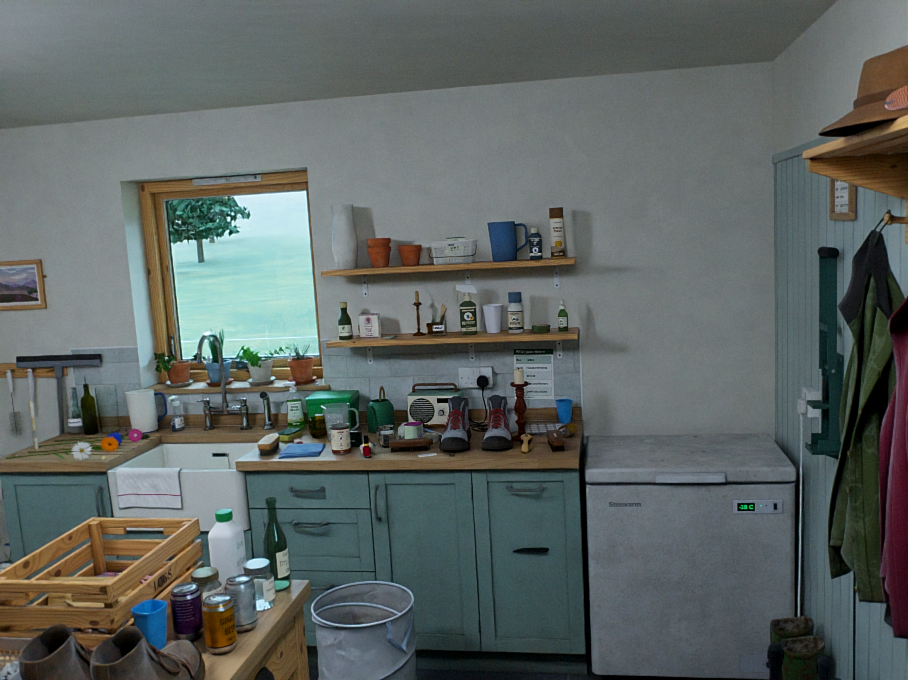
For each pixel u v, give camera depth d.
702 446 3.280
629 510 3.069
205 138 3.741
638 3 2.317
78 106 3.429
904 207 1.934
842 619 2.563
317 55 2.750
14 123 3.760
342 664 2.742
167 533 2.148
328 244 3.717
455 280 3.646
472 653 3.328
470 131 3.544
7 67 2.636
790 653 2.637
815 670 2.630
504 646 3.231
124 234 3.872
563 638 3.195
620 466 3.077
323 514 3.277
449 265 3.419
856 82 2.253
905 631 1.493
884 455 1.569
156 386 4.019
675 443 3.347
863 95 1.404
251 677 1.821
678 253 3.475
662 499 3.043
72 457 3.467
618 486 3.063
